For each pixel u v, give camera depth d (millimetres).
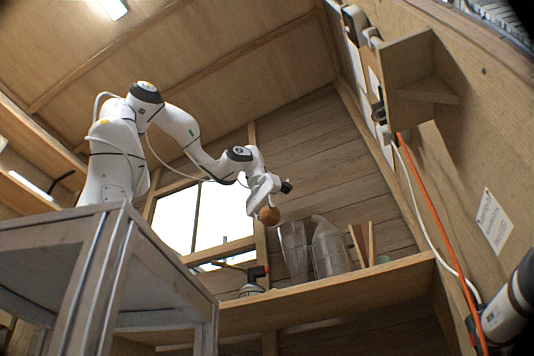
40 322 555
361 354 758
